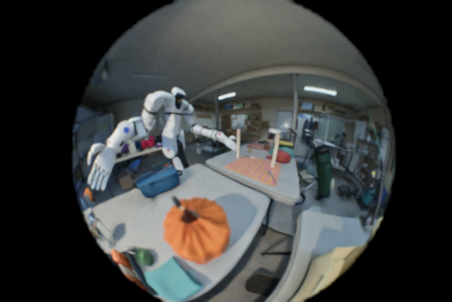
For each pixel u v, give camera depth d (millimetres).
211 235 102
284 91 2548
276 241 517
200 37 511
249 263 345
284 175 503
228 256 123
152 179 270
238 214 263
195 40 553
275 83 2114
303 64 844
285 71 1189
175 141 630
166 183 314
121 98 1032
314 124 1459
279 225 690
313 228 148
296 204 912
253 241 560
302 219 200
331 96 1398
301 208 840
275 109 3598
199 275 58
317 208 577
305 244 109
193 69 1450
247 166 631
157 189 280
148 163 1960
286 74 1246
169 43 404
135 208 172
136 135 207
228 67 1539
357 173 858
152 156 2541
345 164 1571
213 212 149
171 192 328
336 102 1517
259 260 362
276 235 582
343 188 682
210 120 5702
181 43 521
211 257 87
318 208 568
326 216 163
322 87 1270
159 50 445
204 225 110
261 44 695
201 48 791
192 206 140
